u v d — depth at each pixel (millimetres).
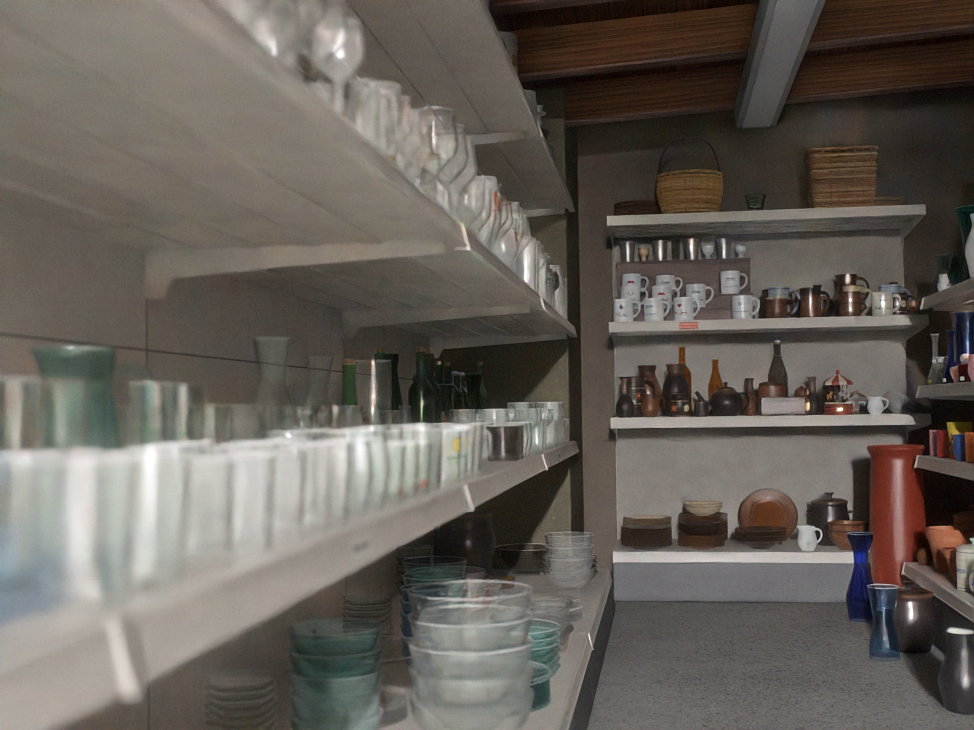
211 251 2128
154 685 2152
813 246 5275
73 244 1886
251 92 1047
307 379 3114
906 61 4638
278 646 2841
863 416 4767
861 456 5219
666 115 4815
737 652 3835
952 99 5261
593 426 5440
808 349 5265
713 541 4875
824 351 5255
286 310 2950
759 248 5308
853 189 4824
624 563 4879
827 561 4766
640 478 5351
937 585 3896
